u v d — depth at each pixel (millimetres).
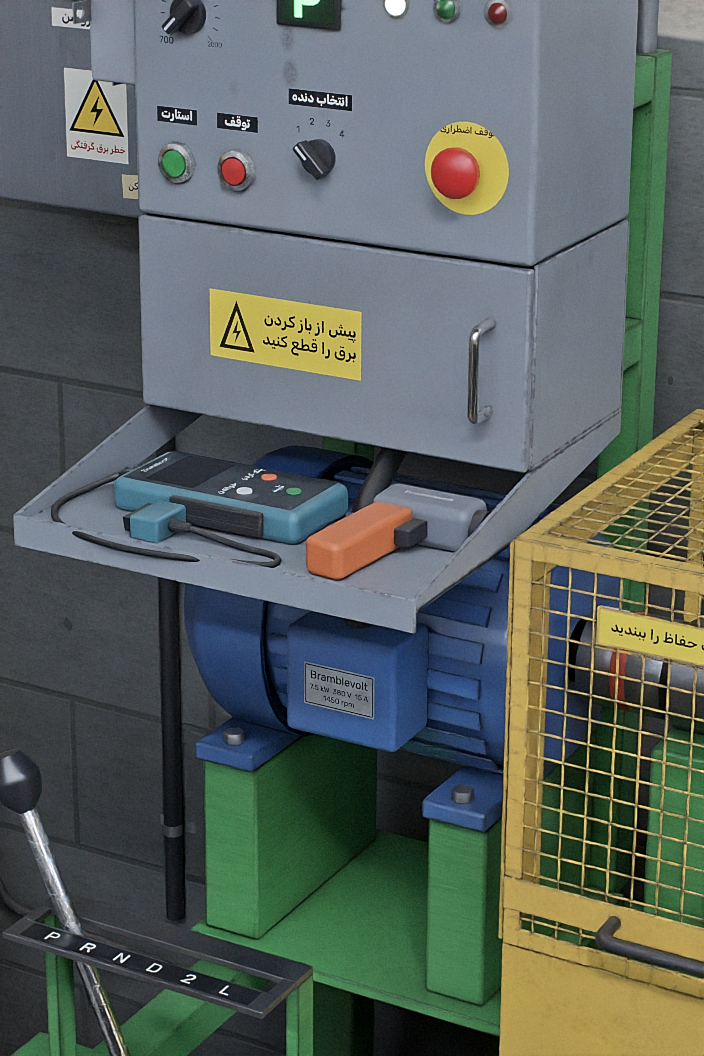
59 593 2889
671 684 2106
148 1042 2255
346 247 2025
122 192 2462
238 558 1966
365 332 2041
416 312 2011
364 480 2102
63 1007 2089
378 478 2097
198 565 1956
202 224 2092
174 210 2099
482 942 2203
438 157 1927
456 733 2168
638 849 2598
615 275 2103
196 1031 2311
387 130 1972
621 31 2020
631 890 2005
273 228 2055
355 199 2007
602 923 2026
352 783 2455
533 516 2038
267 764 2288
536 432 2012
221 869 2329
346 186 2007
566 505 2029
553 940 2059
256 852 2303
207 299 2110
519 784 2027
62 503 2078
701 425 2281
